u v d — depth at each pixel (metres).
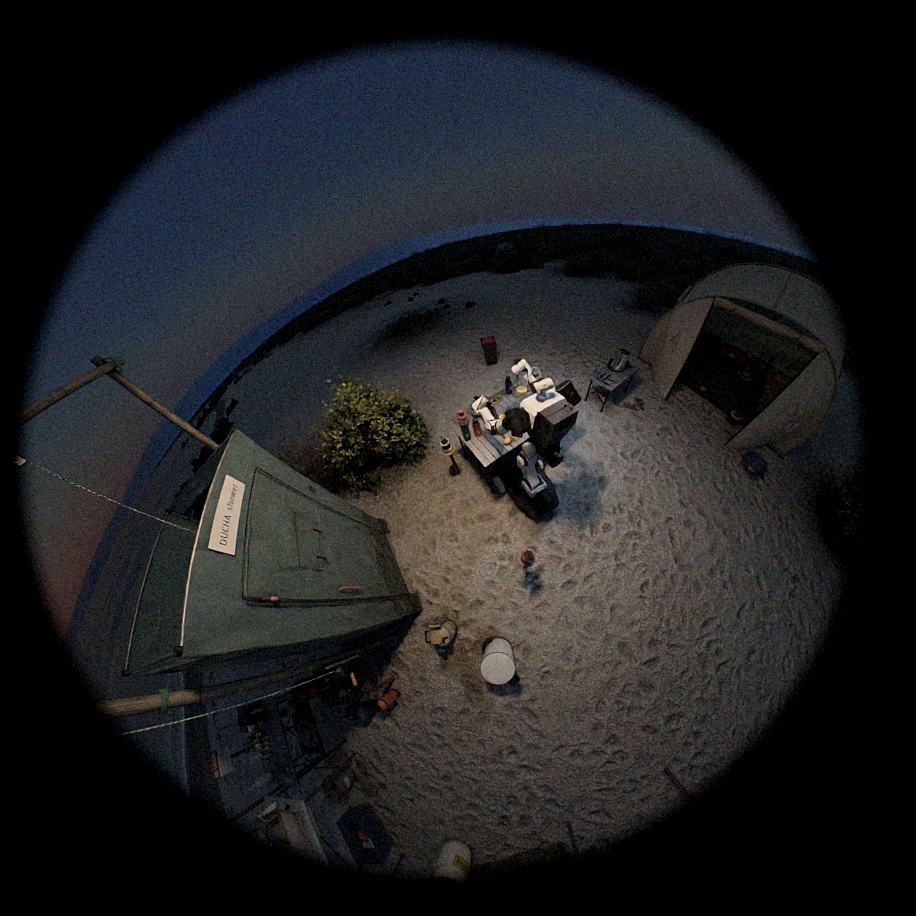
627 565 1.400
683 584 1.065
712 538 1.111
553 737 0.768
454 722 1.047
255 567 0.640
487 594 1.710
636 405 2.251
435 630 1.387
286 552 0.867
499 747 0.824
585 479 2.010
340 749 0.936
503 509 2.142
